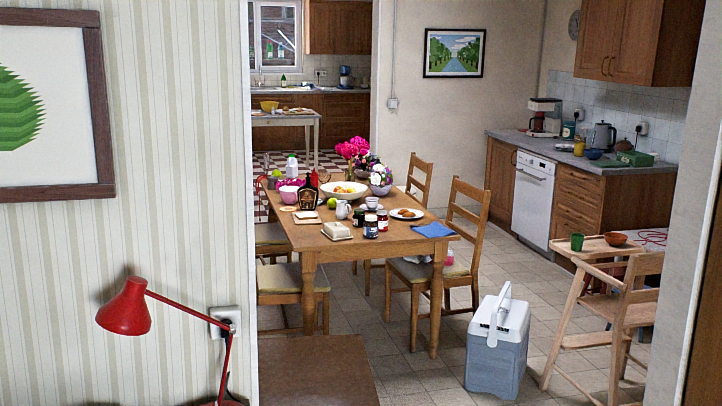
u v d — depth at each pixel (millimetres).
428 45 5812
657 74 4247
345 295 4468
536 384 3398
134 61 1591
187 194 1711
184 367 1839
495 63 6040
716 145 2120
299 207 3852
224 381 1738
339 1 9404
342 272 4887
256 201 6823
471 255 5310
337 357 2739
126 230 1694
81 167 1610
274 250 4184
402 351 3711
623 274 4195
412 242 3317
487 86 6080
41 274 1668
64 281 1688
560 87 5840
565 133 5458
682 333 2312
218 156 1706
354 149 4204
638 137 4875
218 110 1674
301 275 3296
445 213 6308
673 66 4263
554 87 5934
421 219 3655
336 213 3619
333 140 9700
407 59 5804
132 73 1597
